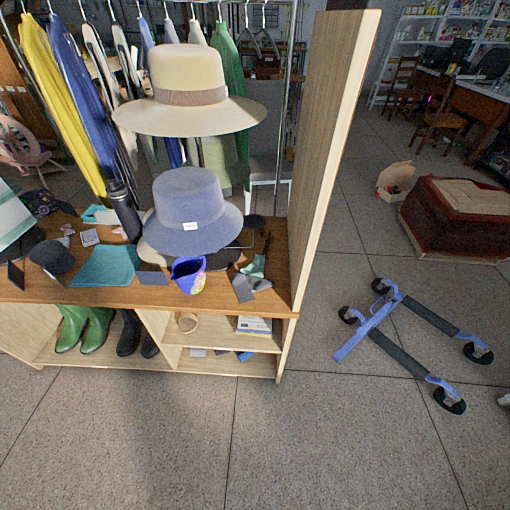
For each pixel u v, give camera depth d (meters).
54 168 2.931
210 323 1.111
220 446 1.115
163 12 5.356
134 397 1.248
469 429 1.193
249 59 5.823
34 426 1.163
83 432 1.147
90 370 1.338
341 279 1.841
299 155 0.800
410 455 1.115
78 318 1.374
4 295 0.802
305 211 0.622
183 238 0.568
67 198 2.551
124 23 5.521
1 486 1.014
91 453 1.095
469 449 1.140
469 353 1.426
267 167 2.071
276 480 1.041
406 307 1.674
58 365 1.287
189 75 0.493
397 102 4.803
